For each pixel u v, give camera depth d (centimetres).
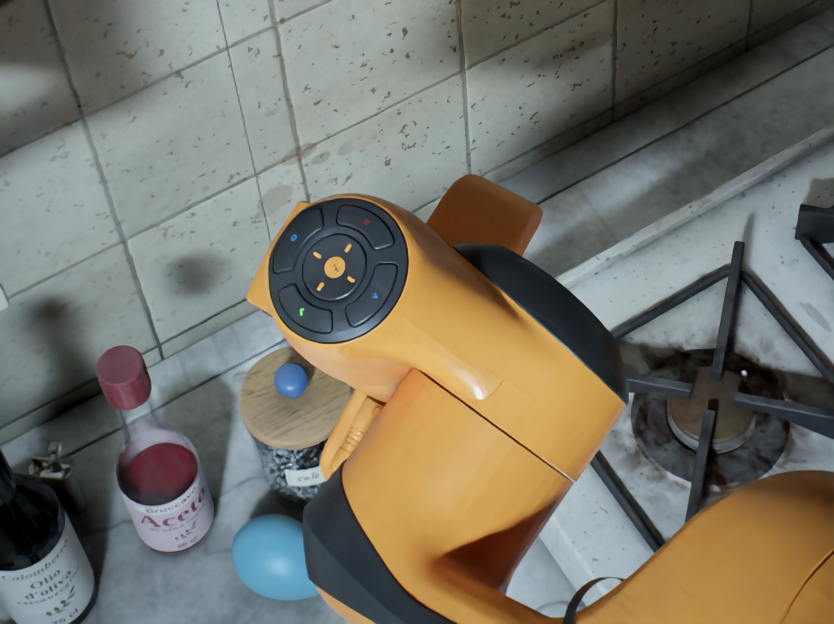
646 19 157.0
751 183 150.0
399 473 83.5
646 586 69.8
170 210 137.9
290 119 138.7
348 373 86.3
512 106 154.4
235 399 147.8
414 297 82.5
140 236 138.0
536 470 83.9
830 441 135.7
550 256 155.9
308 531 84.7
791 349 140.7
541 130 159.4
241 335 151.6
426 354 82.9
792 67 168.9
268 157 140.3
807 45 170.2
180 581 138.0
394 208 84.9
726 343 136.6
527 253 156.2
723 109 165.6
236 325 152.2
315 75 136.8
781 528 66.2
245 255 147.2
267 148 139.5
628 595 70.5
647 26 157.8
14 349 138.6
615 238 157.0
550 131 160.4
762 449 135.0
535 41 149.9
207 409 147.3
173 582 138.0
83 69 122.5
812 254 145.3
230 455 144.6
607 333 86.8
